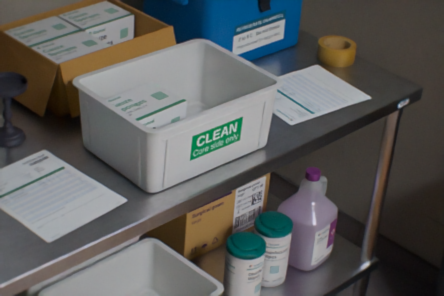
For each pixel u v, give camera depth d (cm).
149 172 203.0
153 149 199.5
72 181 208.2
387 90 256.5
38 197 201.9
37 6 256.9
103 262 253.0
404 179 316.2
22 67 232.9
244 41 259.1
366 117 244.8
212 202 278.7
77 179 209.0
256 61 265.7
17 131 220.5
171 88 234.4
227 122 211.8
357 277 284.8
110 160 213.0
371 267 288.7
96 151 216.4
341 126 238.1
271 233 266.1
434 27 287.6
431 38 289.8
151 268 266.7
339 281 280.1
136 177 207.1
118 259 256.4
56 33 241.4
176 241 281.5
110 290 258.7
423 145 305.6
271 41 267.5
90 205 200.9
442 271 279.8
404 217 321.5
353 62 268.9
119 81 221.7
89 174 211.2
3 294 177.9
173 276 260.8
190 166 210.3
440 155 301.8
